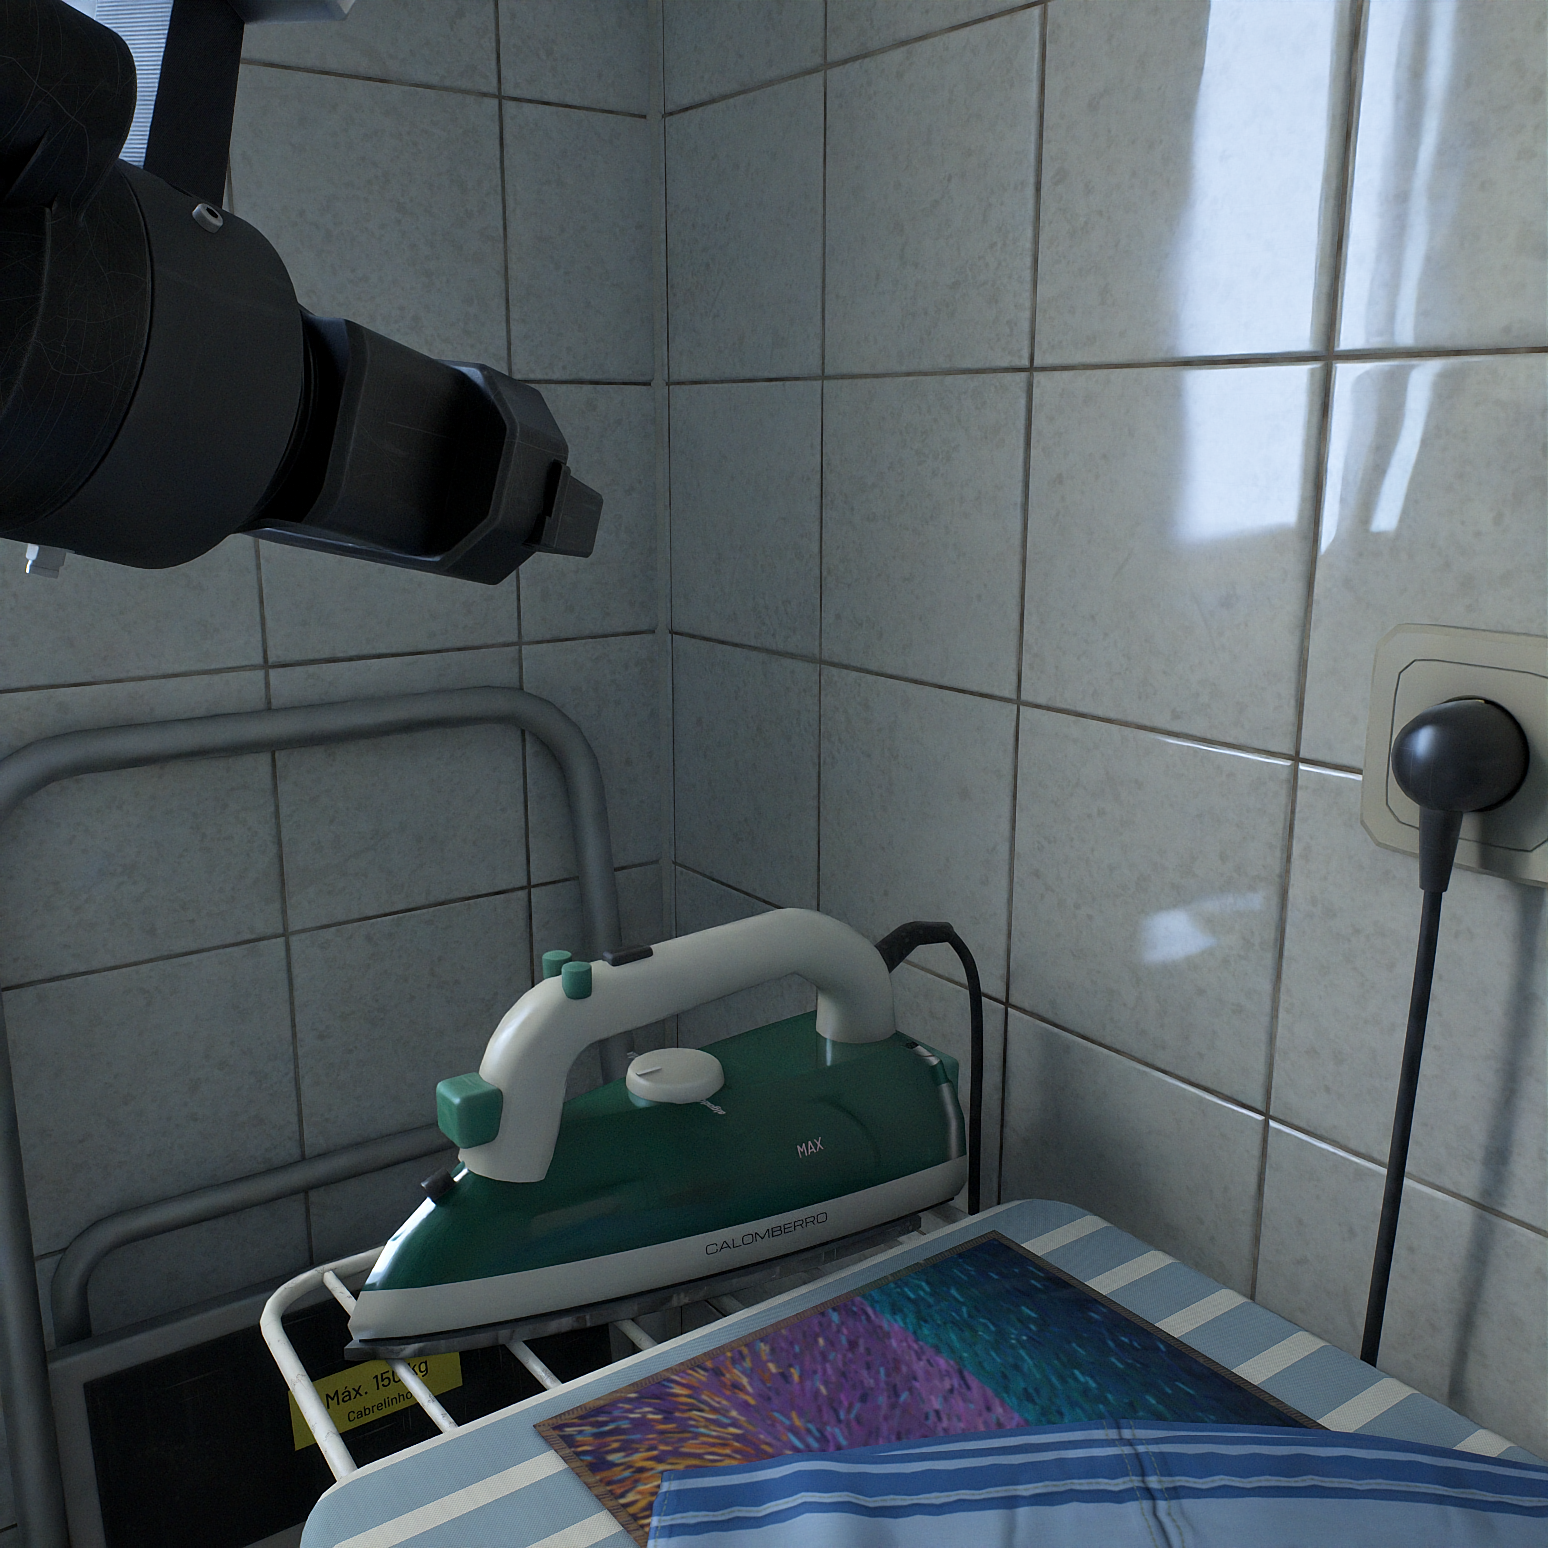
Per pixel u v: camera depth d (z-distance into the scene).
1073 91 0.634
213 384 0.323
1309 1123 0.608
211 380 0.322
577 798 0.912
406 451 0.376
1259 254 0.573
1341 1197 0.599
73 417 0.301
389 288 0.813
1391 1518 0.462
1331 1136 0.600
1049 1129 0.730
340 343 0.360
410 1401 0.871
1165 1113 0.669
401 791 0.871
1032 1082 0.735
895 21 0.714
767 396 0.835
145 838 0.791
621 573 0.930
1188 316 0.602
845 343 0.776
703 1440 0.501
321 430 0.361
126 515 0.329
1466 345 0.513
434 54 0.804
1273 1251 0.630
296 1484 0.834
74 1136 0.797
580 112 0.859
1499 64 0.491
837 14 0.746
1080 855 0.689
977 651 0.726
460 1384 0.889
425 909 0.895
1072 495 0.664
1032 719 0.702
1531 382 0.497
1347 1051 0.589
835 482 0.796
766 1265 0.626
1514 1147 0.538
